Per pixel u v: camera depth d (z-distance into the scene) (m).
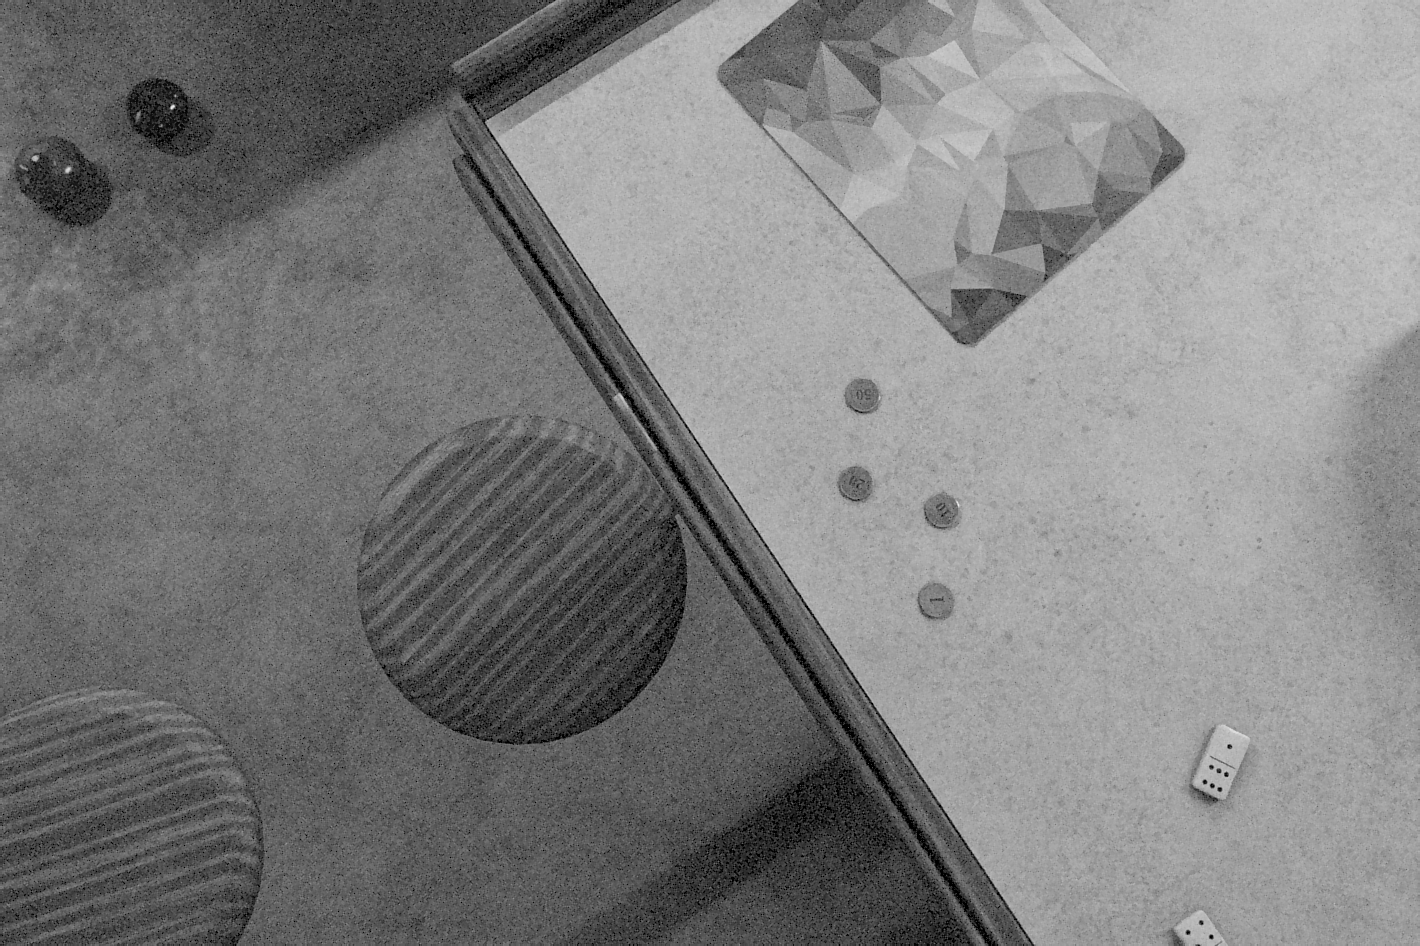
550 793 1.767
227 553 1.808
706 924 1.746
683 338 1.078
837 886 1.752
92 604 1.799
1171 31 1.114
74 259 1.861
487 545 1.360
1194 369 1.076
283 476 1.822
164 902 1.312
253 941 1.742
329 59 1.901
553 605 1.352
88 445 1.827
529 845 1.758
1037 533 1.058
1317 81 1.108
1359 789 1.033
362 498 1.818
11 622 1.795
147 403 1.835
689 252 1.088
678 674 1.788
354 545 1.810
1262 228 1.091
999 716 1.039
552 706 1.337
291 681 1.786
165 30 1.906
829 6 1.114
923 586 1.052
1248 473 1.065
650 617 1.348
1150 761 1.035
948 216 1.090
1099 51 1.111
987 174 1.095
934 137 1.099
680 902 1.749
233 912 1.314
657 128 1.101
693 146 1.100
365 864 1.755
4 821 1.322
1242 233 1.091
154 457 1.825
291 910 1.747
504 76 1.113
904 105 1.102
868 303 1.082
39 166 1.801
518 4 1.912
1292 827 1.029
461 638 1.346
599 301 1.083
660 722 1.780
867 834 1.761
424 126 1.888
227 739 1.776
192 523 1.813
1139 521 1.060
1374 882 1.024
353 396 1.837
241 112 1.890
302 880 1.752
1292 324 1.081
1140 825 1.029
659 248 1.088
